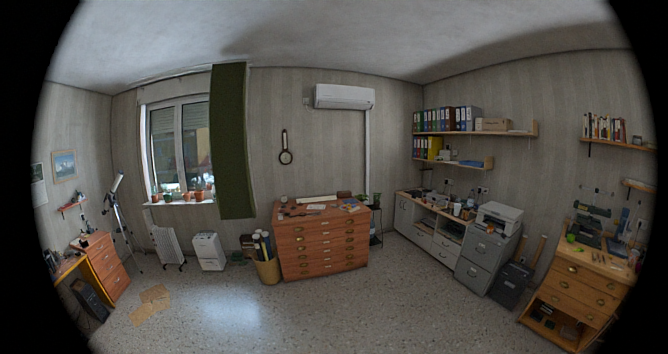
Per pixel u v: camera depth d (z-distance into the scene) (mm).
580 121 615
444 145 2453
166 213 1662
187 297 1118
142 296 789
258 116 1980
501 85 1423
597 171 475
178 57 1098
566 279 430
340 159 2425
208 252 1598
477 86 1748
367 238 1922
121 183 1286
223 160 1589
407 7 892
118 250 1024
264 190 2139
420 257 2112
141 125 1380
